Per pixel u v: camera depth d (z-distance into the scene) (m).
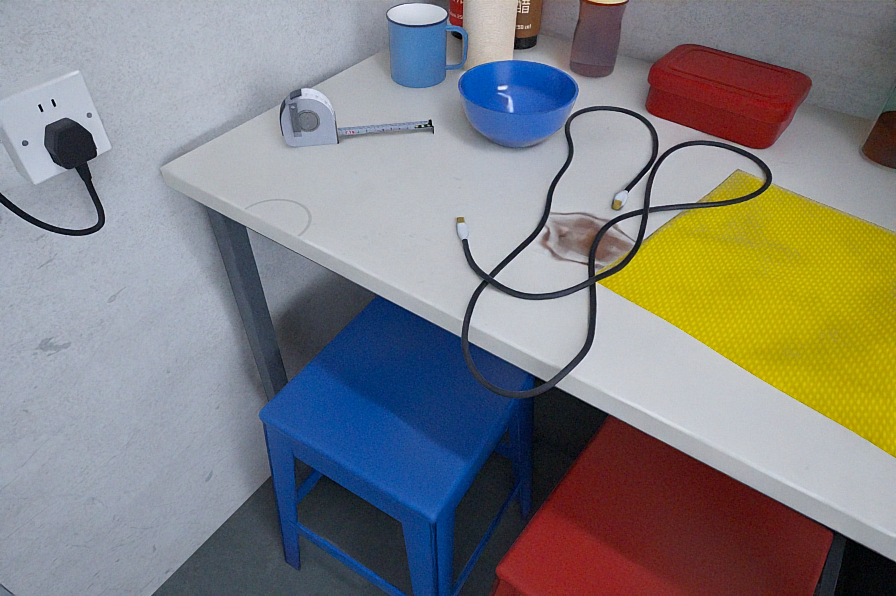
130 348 0.817
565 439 1.307
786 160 0.720
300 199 0.657
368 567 1.112
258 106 0.830
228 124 0.801
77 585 0.915
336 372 0.859
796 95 0.709
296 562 1.085
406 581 1.095
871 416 0.462
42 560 0.840
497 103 0.779
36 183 0.602
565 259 0.589
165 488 0.991
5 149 0.594
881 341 0.503
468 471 0.758
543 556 0.677
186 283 0.852
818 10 0.775
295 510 0.950
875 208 0.653
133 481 0.924
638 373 0.491
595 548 0.684
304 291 1.084
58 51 0.598
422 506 0.718
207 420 1.008
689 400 0.473
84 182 0.673
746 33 0.836
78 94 0.600
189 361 0.918
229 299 0.935
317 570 1.108
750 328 0.526
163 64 0.693
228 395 1.027
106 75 0.645
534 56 0.924
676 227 0.626
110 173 0.693
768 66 0.761
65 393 0.762
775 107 0.692
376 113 0.794
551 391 1.398
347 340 0.902
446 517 0.758
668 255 0.594
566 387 0.503
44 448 0.770
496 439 0.842
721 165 0.711
